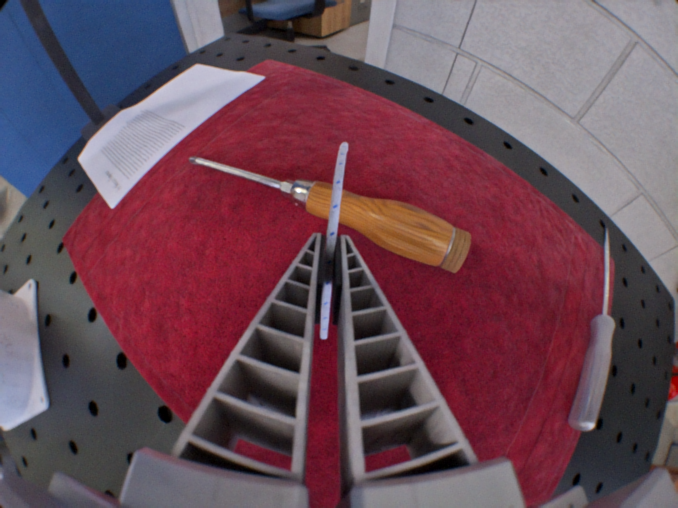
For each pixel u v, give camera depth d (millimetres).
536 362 140
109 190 175
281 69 249
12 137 336
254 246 162
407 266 162
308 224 170
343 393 54
